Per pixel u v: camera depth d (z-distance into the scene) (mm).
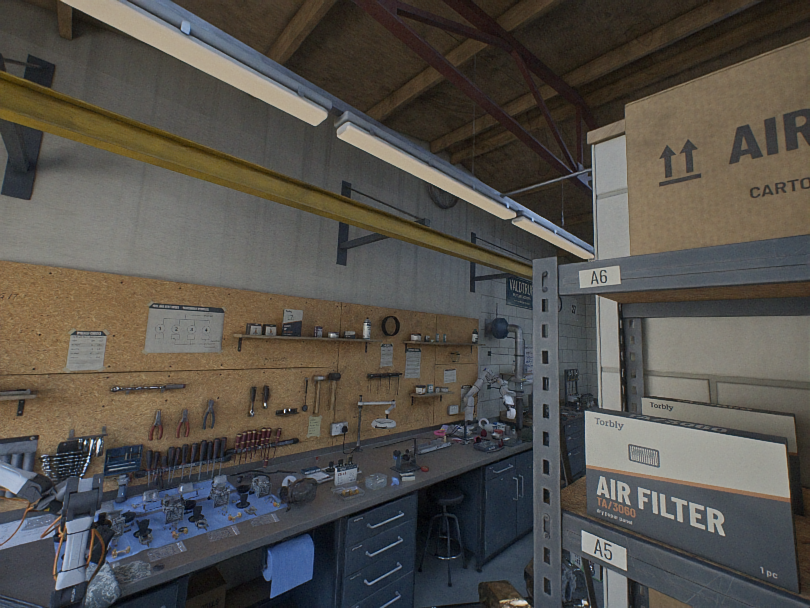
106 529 1338
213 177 1499
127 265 2080
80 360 1887
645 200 488
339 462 2555
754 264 367
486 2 2132
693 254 406
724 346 722
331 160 3111
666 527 409
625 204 886
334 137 3148
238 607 2163
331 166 3107
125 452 1989
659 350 800
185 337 2227
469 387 4208
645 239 482
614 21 2390
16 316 1739
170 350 2168
